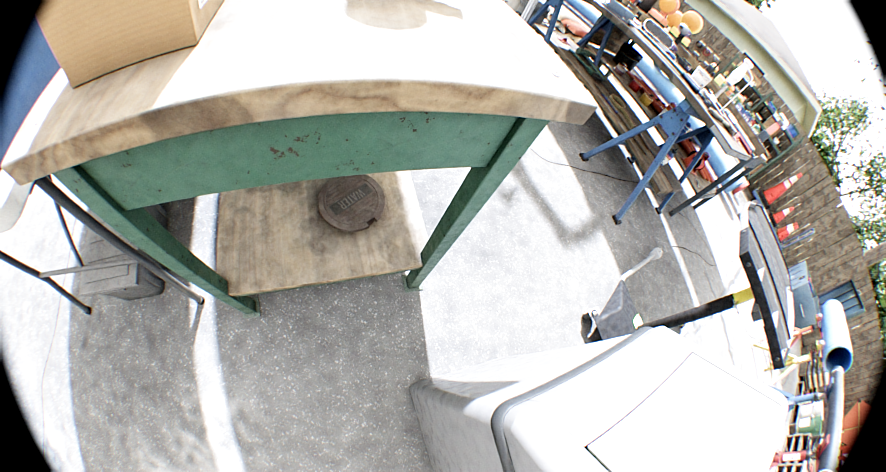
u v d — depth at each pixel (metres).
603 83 1.668
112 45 0.098
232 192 0.672
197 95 0.135
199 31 0.153
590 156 1.572
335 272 0.677
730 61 2.979
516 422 0.259
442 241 0.616
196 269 0.413
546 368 0.457
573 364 0.406
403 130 0.293
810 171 2.242
